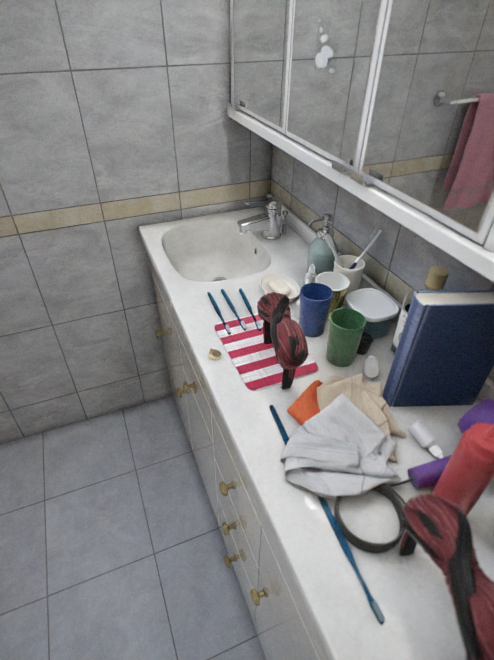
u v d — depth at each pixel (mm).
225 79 1198
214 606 1241
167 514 1460
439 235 594
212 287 1078
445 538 449
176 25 1078
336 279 965
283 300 787
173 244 1379
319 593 529
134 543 1383
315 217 1221
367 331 901
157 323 1622
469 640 390
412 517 484
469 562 432
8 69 1003
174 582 1291
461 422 683
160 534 1406
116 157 1211
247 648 1162
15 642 1171
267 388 803
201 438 1270
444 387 738
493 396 751
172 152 1262
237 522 1014
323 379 822
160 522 1438
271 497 629
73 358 1569
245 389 801
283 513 610
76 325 1490
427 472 625
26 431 1693
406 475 659
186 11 1068
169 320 1325
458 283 786
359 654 480
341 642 489
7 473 1582
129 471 1591
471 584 414
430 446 685
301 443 669
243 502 884
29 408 1630
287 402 776
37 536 1399
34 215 1219
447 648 485
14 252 1260
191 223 1385
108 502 1493
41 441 1695
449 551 440
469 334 660
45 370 1553
